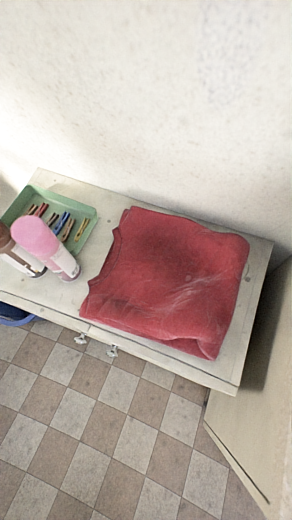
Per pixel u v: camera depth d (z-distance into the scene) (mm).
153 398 1253
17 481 1174
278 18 322
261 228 653
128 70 432
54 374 1309
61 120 587
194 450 1181
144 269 641
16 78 540
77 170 731
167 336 536
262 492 473
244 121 431
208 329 531
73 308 628
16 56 498
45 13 416
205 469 1158
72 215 721
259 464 509
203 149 505
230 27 342
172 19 357
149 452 1183
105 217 720
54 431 1226
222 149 490
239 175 529
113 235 682
